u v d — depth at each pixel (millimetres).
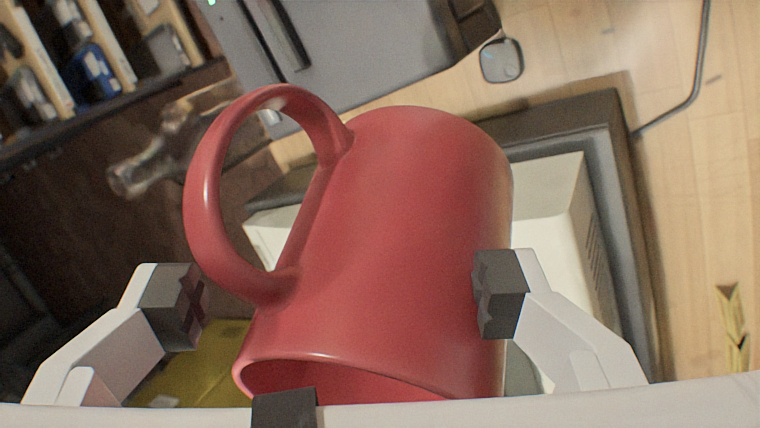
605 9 334
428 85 434
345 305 112
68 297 4238
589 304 266
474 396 109
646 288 369
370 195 136
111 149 2499
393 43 297
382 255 121
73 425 73
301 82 346
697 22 308
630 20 329
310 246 131
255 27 349
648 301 374
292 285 121
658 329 445
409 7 279
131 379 107
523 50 378
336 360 104
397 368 103
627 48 340
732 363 418
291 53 322
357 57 314
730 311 377
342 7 299
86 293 3912
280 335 113
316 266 124
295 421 72
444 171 143
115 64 1391
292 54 322
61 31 1409
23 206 3628
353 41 309
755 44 296
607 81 360
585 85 370
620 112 354
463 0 314
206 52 1803
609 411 72
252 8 331
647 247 415
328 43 318
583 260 261
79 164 2769
